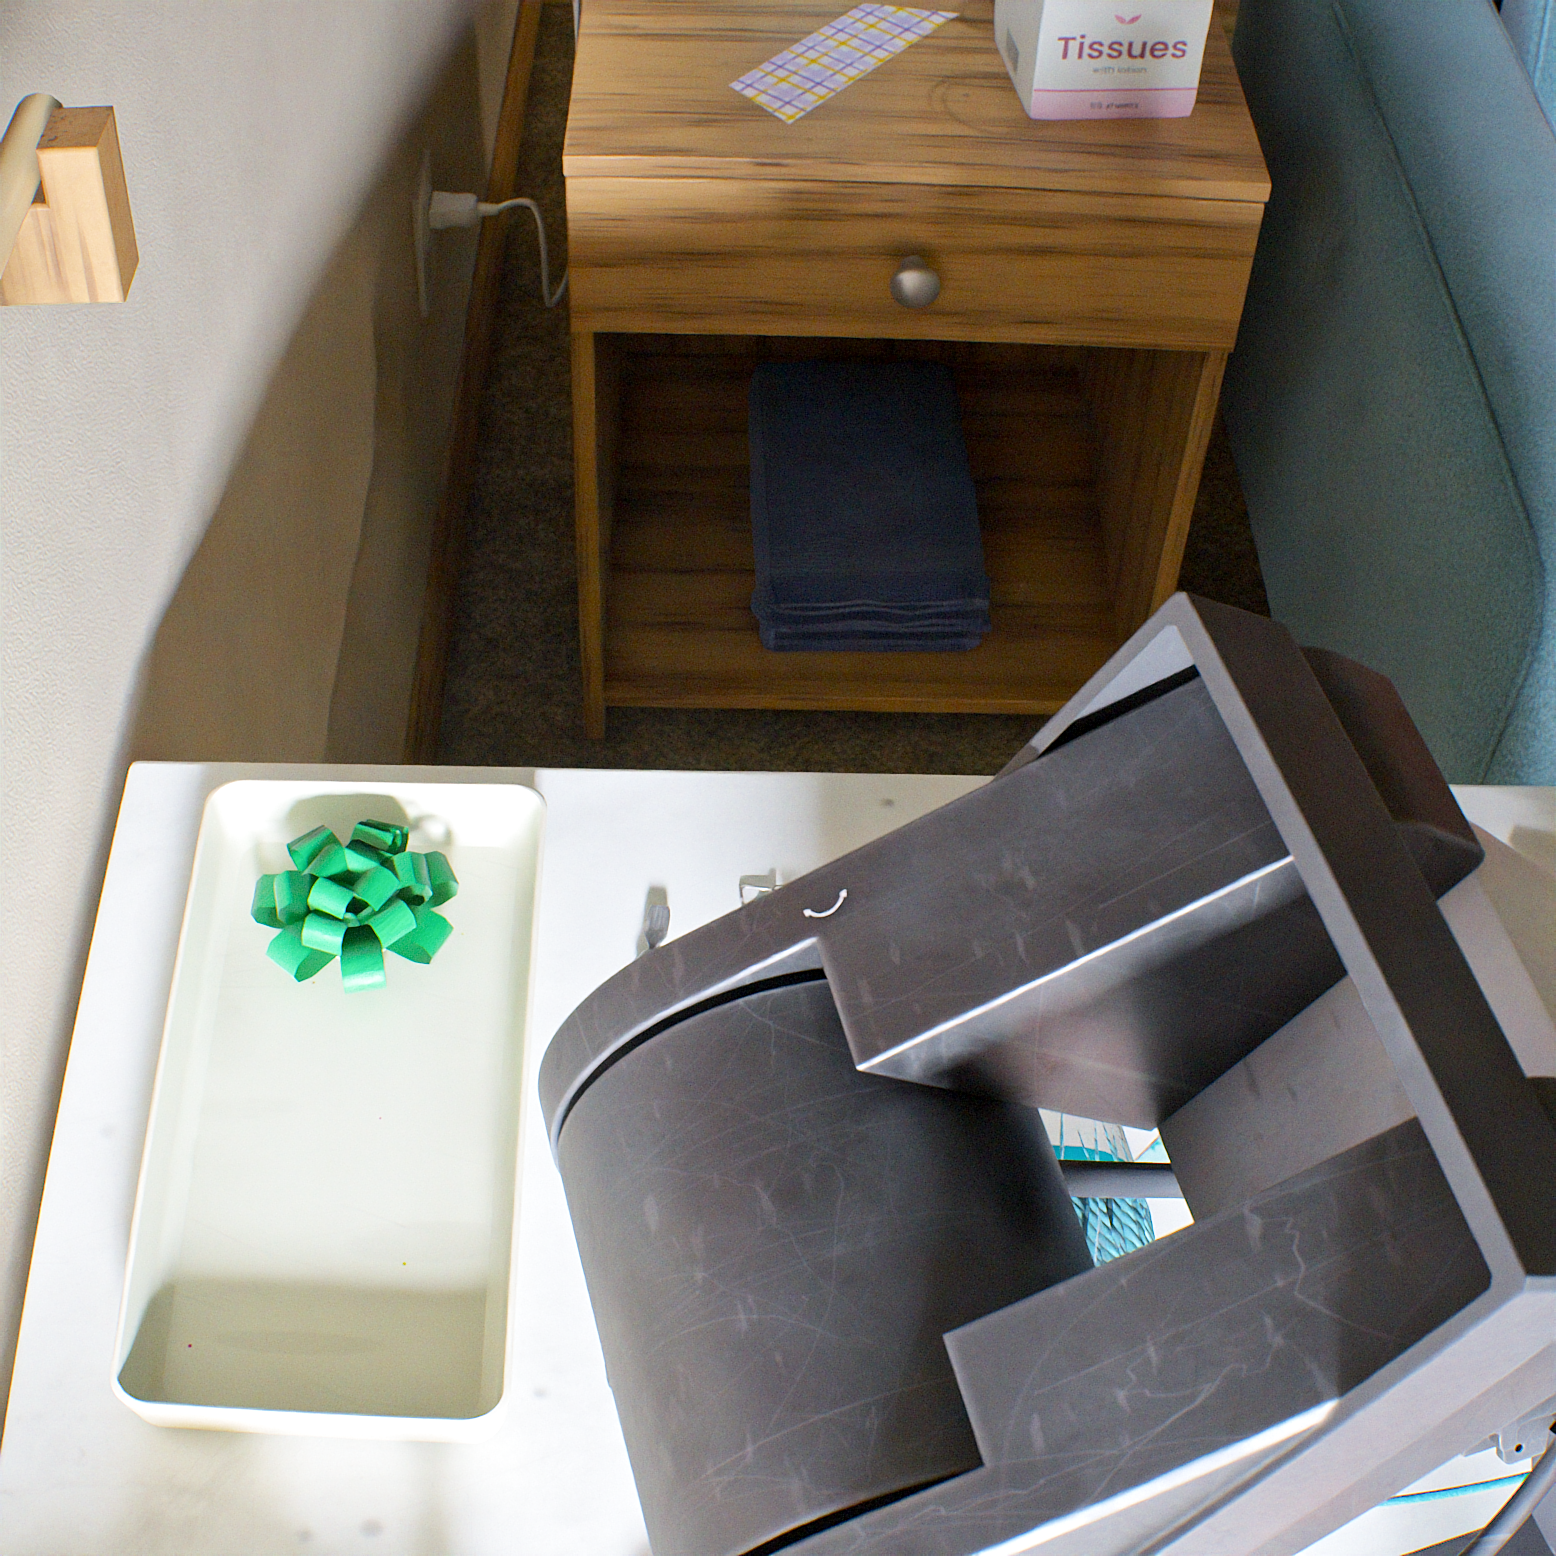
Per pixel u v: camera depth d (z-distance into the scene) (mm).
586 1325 674
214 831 768
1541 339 1268
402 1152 707
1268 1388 218
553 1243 692
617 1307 264
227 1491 631
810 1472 235
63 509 759
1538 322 1279
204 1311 666
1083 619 1858
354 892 736
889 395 1928
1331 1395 215
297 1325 665
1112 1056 271
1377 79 1464
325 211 1262
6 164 447
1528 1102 219
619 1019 277
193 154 924
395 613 1629
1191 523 2022
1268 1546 246
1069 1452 223
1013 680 1811
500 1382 651
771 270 1442
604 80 1428
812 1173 256
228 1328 662
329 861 744
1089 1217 620
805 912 271
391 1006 742
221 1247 680
